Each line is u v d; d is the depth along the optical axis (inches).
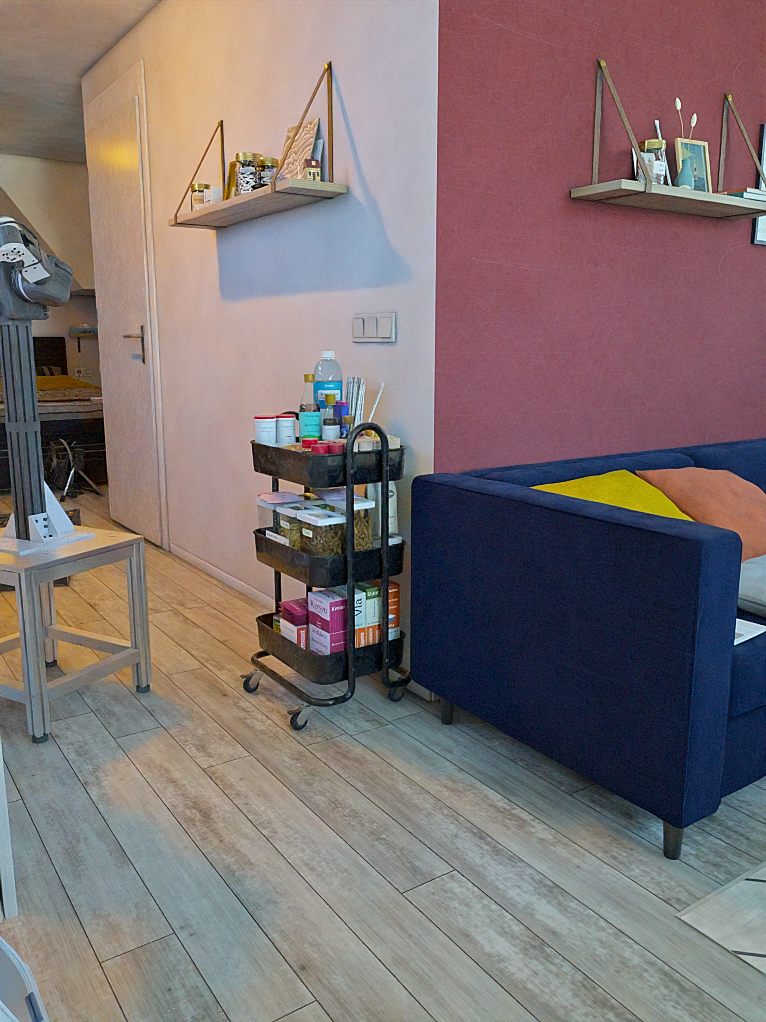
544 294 95.11
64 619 123.38
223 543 141.17
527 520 71.58
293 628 90.68
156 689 98.48
